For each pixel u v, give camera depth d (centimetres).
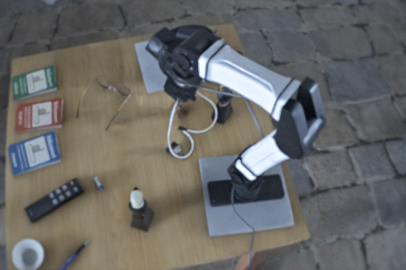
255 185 99.4
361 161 199.1
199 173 110.4
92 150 113.4
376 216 183.2
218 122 118.5
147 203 95.3
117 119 119.1
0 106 212.6
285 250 174.4
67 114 119.7
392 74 232.2
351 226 180.4
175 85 92.3
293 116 64.8
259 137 116.8
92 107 121.2
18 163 108.9
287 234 101.5
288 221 102.0
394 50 243.8
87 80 126.7
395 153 202.0
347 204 186.4
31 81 124.9
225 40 137.1
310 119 71.1
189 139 116.0
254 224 101.6
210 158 111.4
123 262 96.8
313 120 71.2
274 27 248.7
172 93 92.7
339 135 207.1
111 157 112.4
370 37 248.9
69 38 240.5
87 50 133.7
